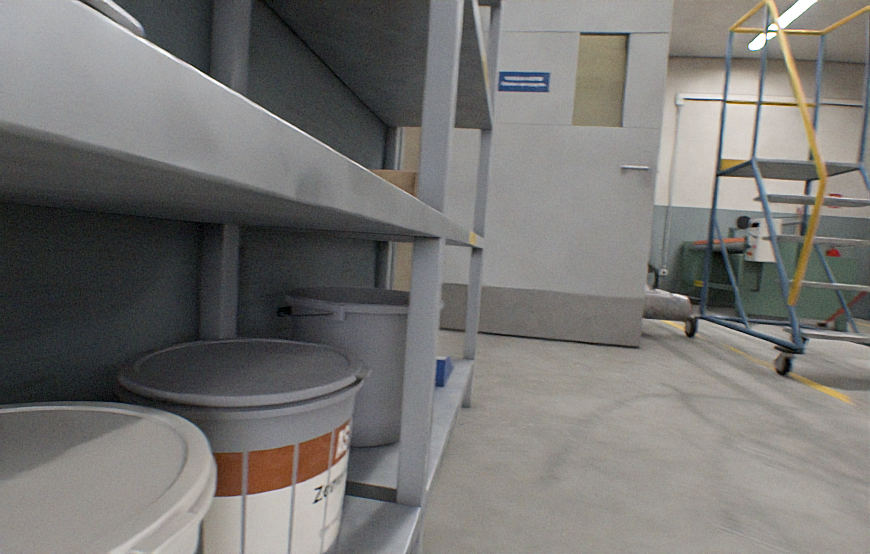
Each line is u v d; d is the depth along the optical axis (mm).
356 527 538
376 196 288
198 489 229
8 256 379
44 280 413
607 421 1406
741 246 4509
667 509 914
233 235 634
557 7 2605
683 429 1377
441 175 561
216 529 374
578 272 2679
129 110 100
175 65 112
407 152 2908
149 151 107
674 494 976
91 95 90
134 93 101
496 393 1617
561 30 2610
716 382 1980
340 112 1070
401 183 675
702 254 5839
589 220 2651
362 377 451
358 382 459
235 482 371
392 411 763
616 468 1086
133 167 112
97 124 92
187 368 428
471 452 1123
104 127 94
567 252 2682
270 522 389
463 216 2769
